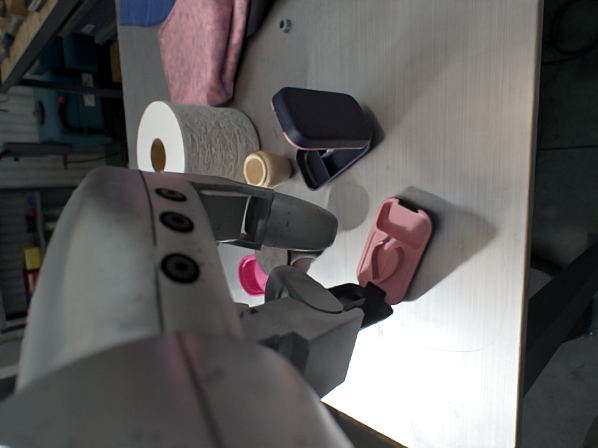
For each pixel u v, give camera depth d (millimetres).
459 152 280
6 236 2558
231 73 452
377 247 323
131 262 71
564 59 920
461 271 289
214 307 72
